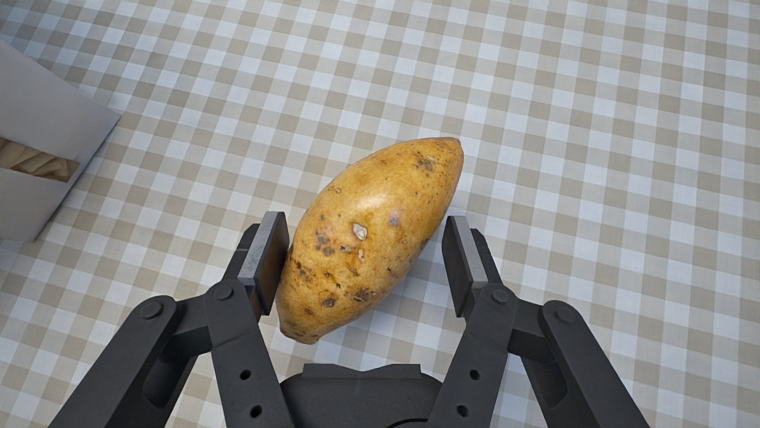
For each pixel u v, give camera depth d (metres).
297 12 0.237
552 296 0.190
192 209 0.208
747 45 0.219
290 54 0.230
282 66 0.228
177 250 0.203
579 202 0.201
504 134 0.212
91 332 0.194
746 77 0.214
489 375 0.076
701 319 0.184
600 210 0.199
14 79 0.161
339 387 0.078
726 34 0.222
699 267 0.190
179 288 0.198
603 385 0.081
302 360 0.187
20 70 0.163
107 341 0.193
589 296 0.189
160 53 0.234
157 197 0.211
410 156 0.124
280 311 0.130
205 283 0.198
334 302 0.122
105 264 0.203
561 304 0.100
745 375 0.177
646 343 0.183
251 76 0.227
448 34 0.229
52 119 0.182
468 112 0.216
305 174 0.211
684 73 0.217
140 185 0.213
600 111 0.213
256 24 0.236
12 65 0.159
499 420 0.177
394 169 0.119
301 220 0.130
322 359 0.187
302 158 0.213
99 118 0.210
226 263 0.200
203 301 0.094
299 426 0.071
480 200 0.203
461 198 0.204
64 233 0.208
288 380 0.080
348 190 0.119
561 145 0.209
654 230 0.196
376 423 0.073
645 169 0.204
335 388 0.078
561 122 0.212
